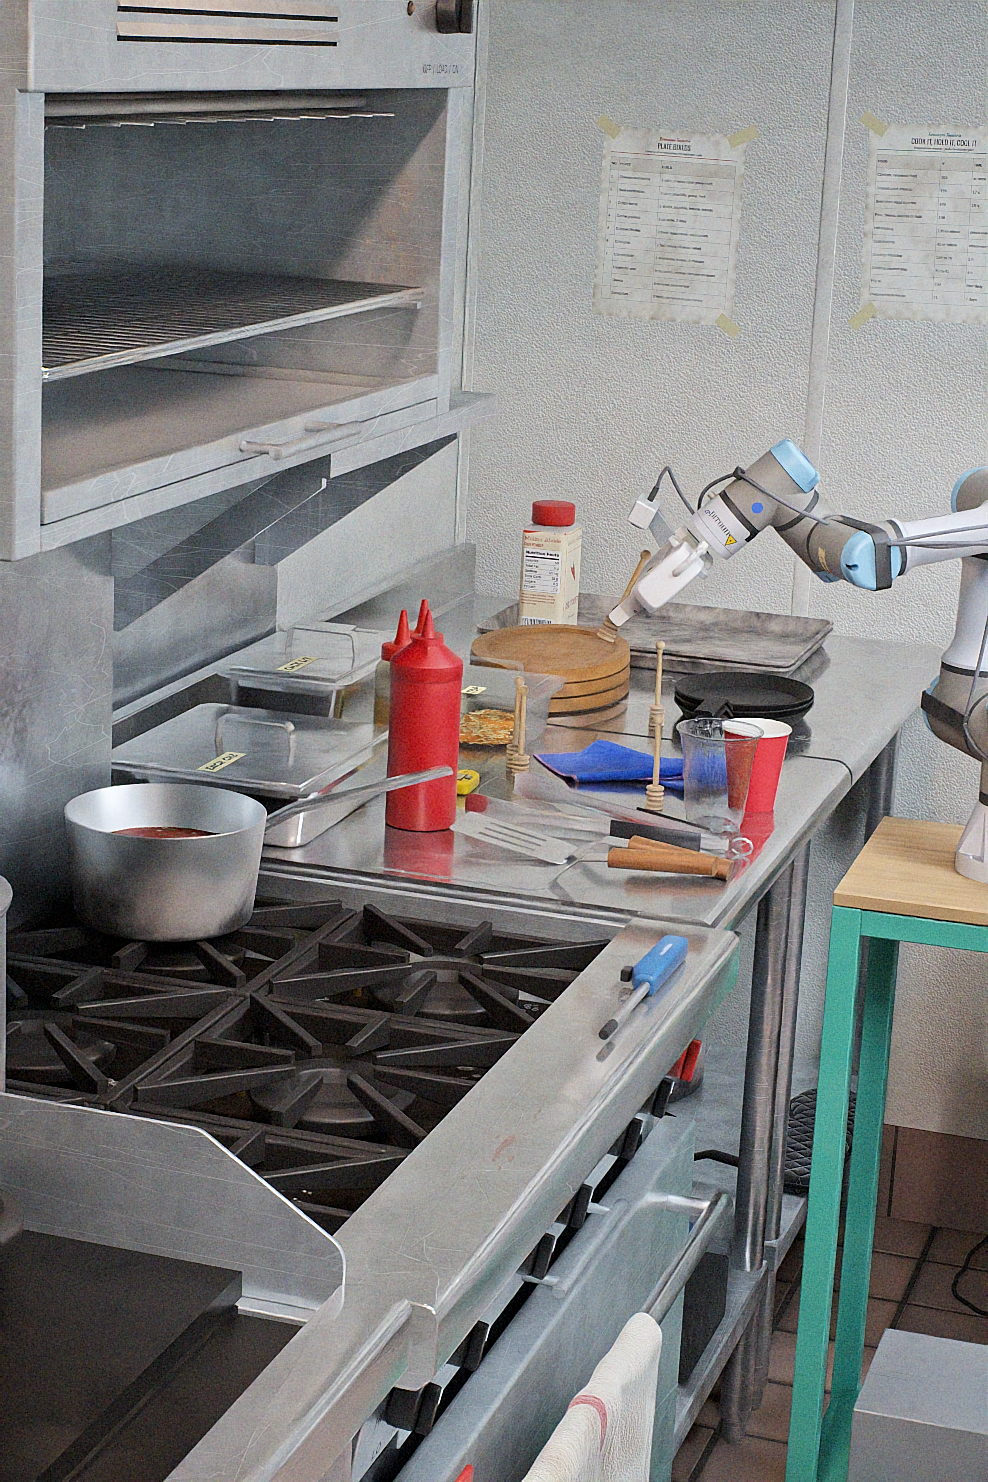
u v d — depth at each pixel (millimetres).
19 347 1873
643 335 4171
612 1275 2549
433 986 2733
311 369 2742
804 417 4122
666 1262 2767
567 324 4205
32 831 2791
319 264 2716
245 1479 1652
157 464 2102
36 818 2796
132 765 2999
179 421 2433
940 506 4087
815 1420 3163
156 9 1986
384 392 2558
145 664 3273
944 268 4009
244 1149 2232
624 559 4257
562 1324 2392
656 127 4097
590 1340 2498
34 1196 1976
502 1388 2246
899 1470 3204
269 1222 1920
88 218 2782
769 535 4178
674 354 4163
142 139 2745
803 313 4088
